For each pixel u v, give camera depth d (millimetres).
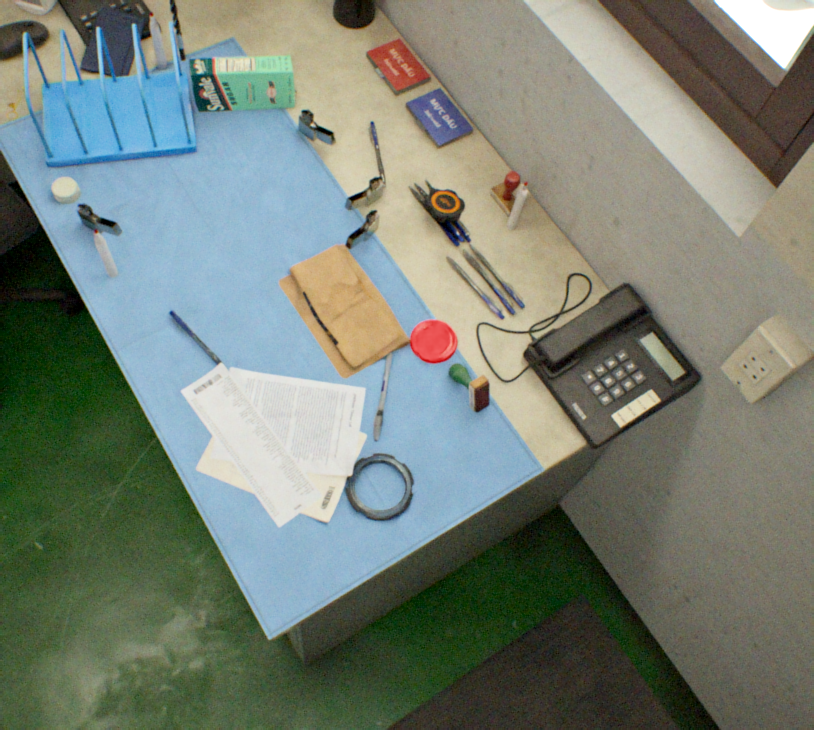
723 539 1483
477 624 1904
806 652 1424
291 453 1252
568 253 1446
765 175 1158
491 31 1381
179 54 1570
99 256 1372
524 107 1399
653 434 1522
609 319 1297
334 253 1372
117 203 1418
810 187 979
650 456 1567
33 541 1907
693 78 1190
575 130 1309
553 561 1979
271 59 1460
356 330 1326
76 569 1888
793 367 1083
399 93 1565
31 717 1754
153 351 1307
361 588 1354
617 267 1380
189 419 1264
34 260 2216
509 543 1989
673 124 1189
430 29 1542
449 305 1384
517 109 1419
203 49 1579
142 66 1551
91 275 1356
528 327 1377
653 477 1593
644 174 1217
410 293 1387
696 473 1460
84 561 1897
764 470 1294
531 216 1473
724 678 1721
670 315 1317
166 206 1423
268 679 1820
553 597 1943
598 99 1229
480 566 1961
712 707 1832
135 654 1822
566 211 1433
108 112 1359
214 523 1200
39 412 2039
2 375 2072
